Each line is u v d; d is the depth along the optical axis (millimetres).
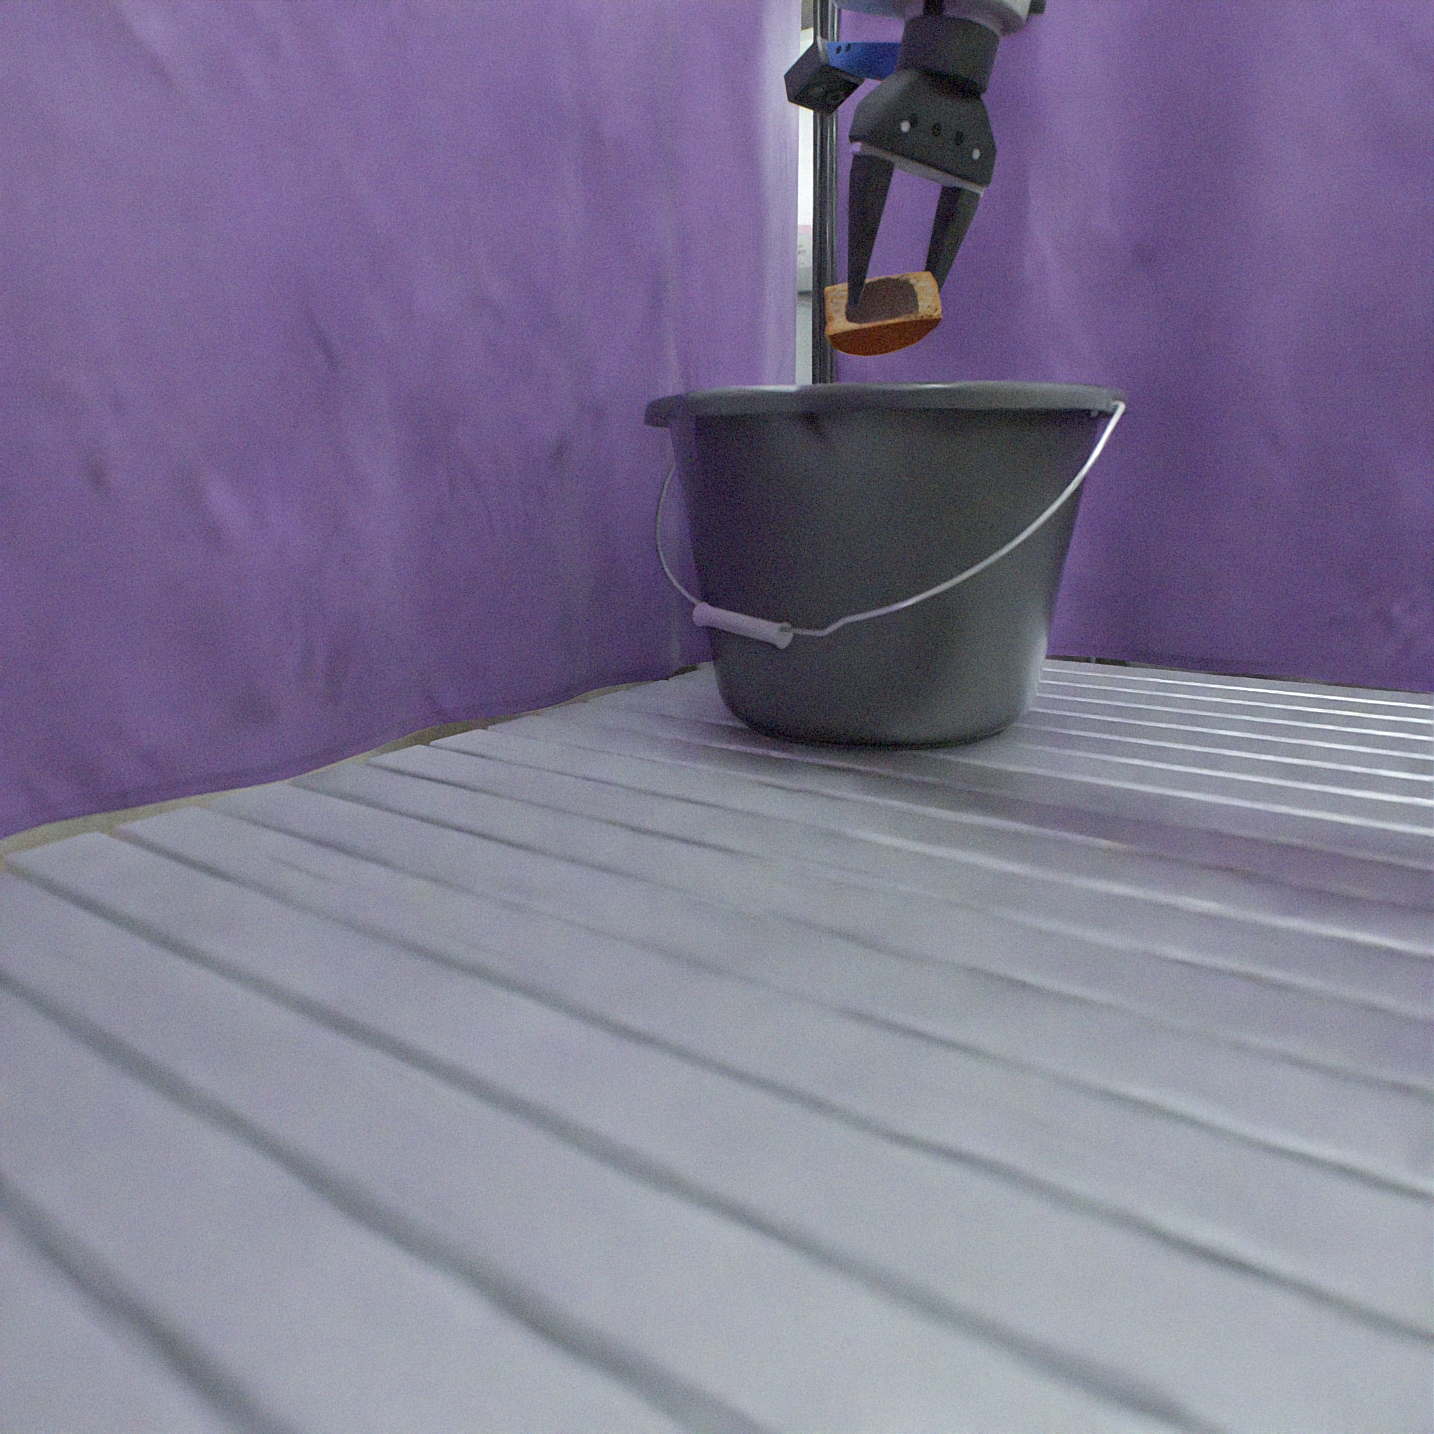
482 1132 329
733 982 421
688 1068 361
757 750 763
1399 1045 368
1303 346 923
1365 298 891
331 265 702
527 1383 238
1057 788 660
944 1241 280
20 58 561
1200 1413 229
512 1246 280
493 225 810
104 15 584
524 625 878
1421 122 847
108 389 611
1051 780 677
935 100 685
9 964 447
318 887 524
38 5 563
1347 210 888
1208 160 933
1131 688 941
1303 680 1105
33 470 593
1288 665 981
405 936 468
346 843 585
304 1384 239
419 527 809
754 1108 338
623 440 955
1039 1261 272
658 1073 359
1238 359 944
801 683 734
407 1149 321
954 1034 380
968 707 732
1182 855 546
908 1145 330
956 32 662
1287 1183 300
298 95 667
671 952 453
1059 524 725
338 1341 251
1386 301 882
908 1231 283
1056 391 650
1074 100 992
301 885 526
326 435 712
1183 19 930
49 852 578
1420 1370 238
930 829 591
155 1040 385
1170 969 425
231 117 631
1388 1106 334
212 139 624
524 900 505
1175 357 983
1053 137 1004
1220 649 1002
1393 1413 227
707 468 723
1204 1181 301
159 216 614
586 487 933
